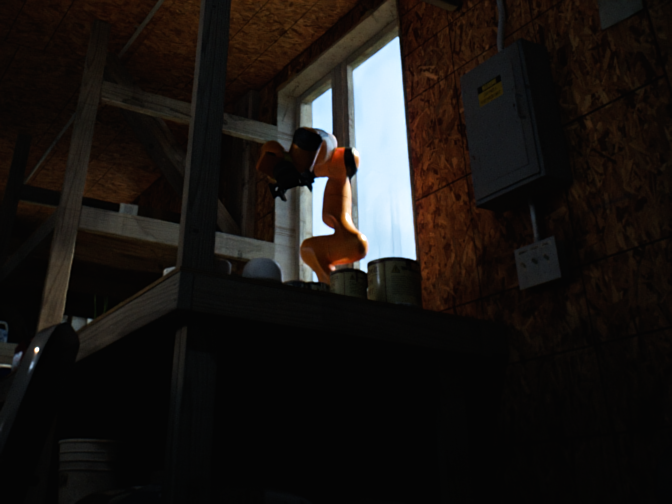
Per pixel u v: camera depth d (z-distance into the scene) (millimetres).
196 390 1880
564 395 2107
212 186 2125
